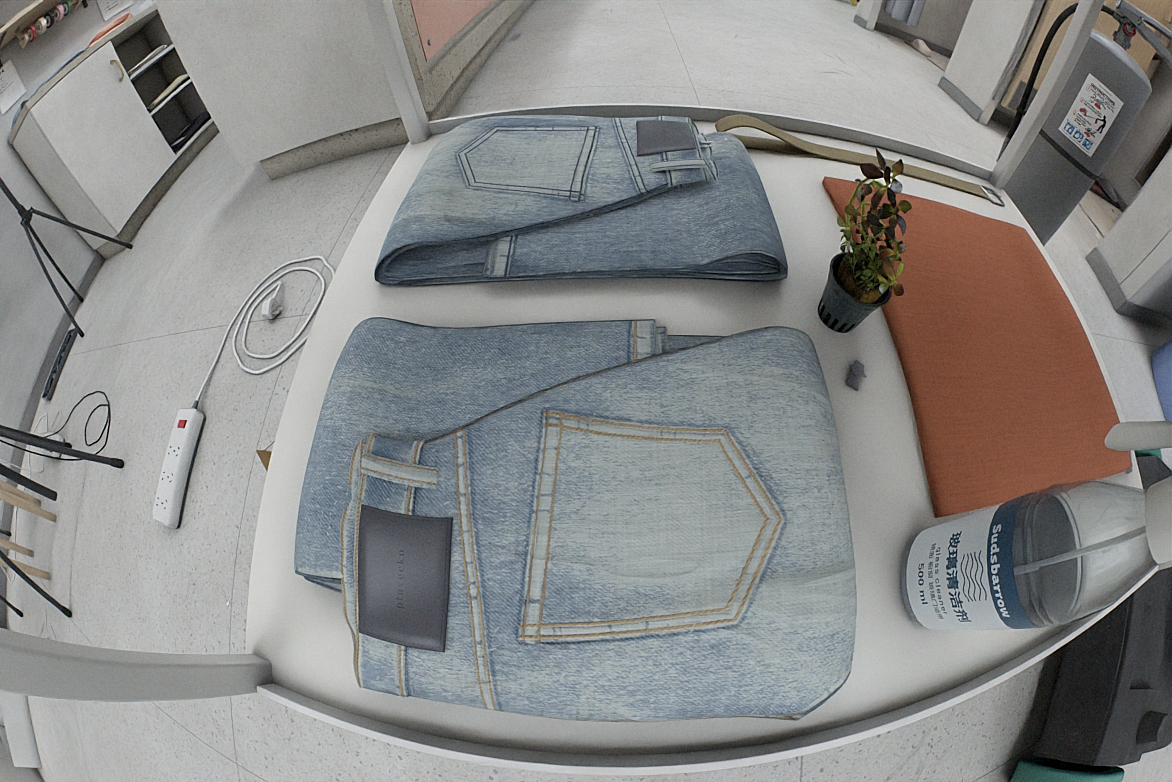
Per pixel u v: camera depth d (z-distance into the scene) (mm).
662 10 1476
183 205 926
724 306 323
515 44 1223
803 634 176
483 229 326
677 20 1375
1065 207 487
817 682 173
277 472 259
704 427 236
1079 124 345
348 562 205
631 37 1224
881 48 1481
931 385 278
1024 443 252
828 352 304
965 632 200
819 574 189
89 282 802
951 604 168
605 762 172
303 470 261
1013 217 420
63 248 604
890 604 217
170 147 949
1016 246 365
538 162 368
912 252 347
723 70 1065
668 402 249
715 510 215
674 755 179
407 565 203
